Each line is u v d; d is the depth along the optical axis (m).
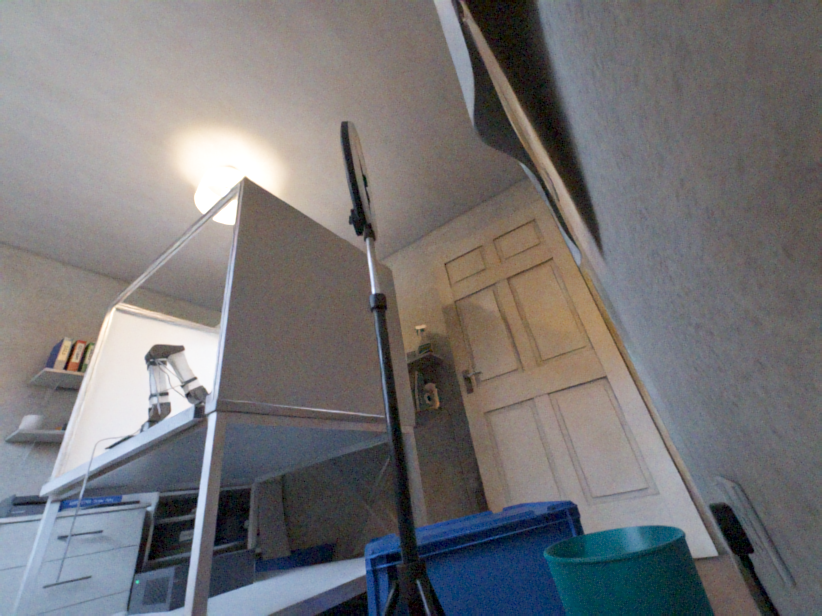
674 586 0.510
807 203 0.087
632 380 1.655
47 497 1.805
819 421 0.133
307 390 1.255
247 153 2.032
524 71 0.486
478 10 0.750
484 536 0.886
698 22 0.095
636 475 1.525
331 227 2.673
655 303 0.343
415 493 1.565
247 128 1.908
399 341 1.925
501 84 1.251
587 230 0.669
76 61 1.522
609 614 0.515
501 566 0.859
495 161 2.421
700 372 0.291
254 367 1.116
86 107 1.679
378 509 2.312
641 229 0.261
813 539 0.206
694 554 1.346
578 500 1.594
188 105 1.755
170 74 1.627
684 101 0.120
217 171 1.913
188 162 2.013
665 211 0.191
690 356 0.300
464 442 2.157
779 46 0.074
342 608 1.749
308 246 1.603
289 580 1.383
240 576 1.484
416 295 2.782
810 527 0.201
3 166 1.841
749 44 0.081
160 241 2.478
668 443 1.556
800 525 0.218
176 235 2.458
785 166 0.088
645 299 0.389
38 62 1.501
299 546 2.549
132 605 1.390
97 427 1.719
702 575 1.185
